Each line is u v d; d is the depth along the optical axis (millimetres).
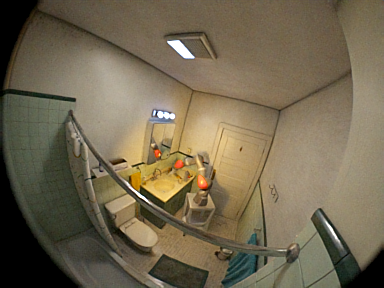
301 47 426
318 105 736
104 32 543
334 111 510
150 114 1617
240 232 1568
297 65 591
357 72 121
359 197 67
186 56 877
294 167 909
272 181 1362
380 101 61
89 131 786
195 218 1775
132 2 313
